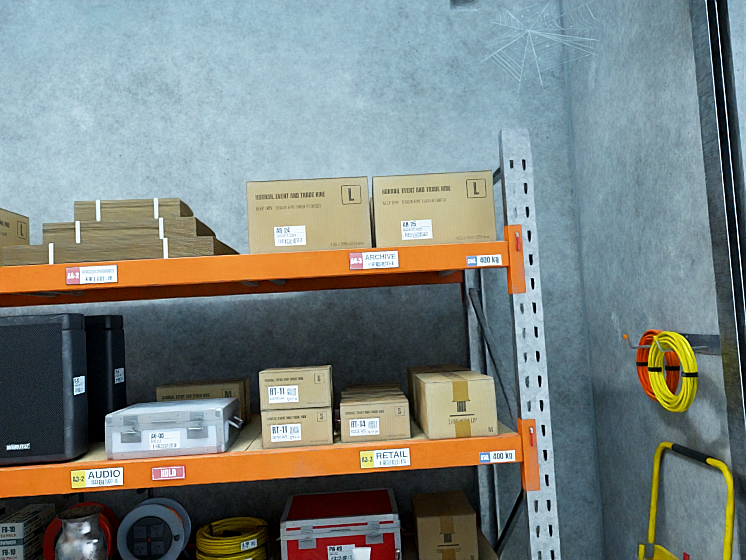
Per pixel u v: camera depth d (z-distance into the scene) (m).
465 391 1.910
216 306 2.778
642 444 2.356
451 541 2.252
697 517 2.001
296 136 2.846
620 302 2.480
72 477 1.815
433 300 2.825
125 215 2.148
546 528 1.872
